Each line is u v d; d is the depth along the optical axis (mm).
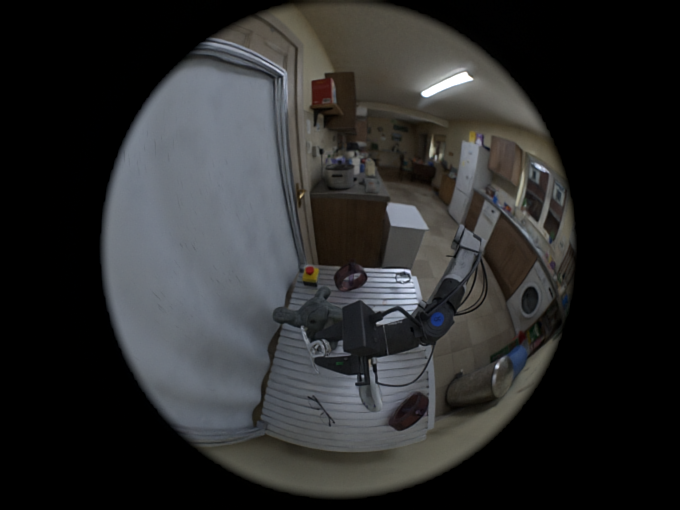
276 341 648
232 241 296
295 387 366
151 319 61
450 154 3081
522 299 663
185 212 157
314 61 548
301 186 906
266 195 442
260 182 398
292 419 255
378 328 226
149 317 57
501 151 963
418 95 1651
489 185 1621
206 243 220
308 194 1001
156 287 86
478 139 1361
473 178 1782
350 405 312
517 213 1062
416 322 182
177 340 106
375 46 476
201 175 172
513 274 942
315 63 579
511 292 925
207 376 144
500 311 969
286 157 461
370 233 1222
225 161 235
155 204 86
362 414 280
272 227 511
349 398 333
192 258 188
